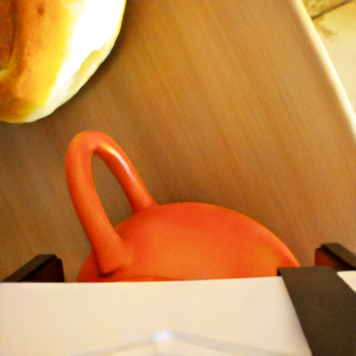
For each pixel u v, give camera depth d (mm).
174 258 108
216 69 149
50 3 117
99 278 114
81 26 124
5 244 194
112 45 149
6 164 184
